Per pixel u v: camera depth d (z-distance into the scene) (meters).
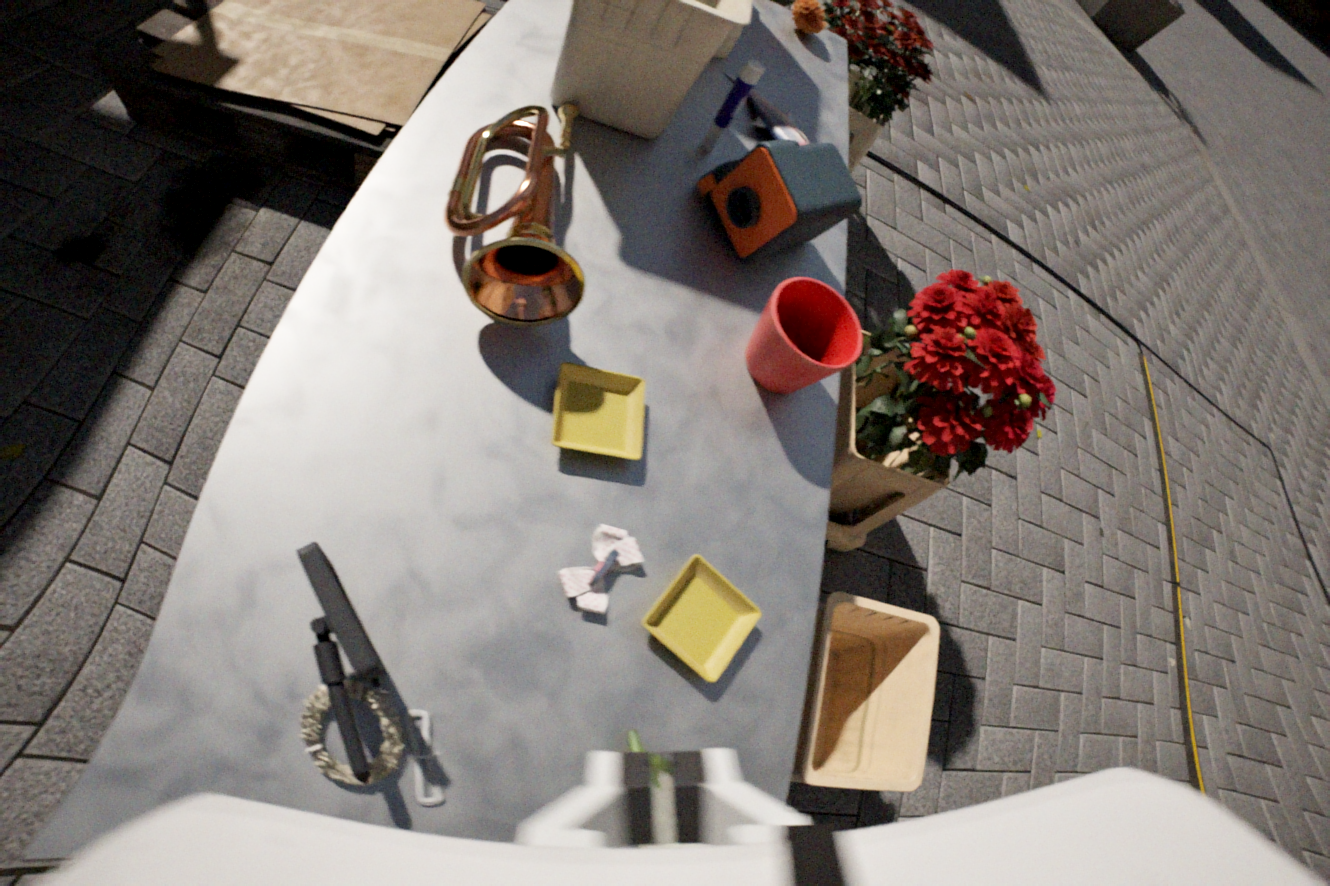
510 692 0.499
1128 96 4.236
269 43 1.068
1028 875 0.072
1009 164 2.348
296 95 1.044
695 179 0.805
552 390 0.619
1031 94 2.934
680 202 0.778
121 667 0.725
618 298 0.688
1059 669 1.404
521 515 0.562
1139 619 1.609
